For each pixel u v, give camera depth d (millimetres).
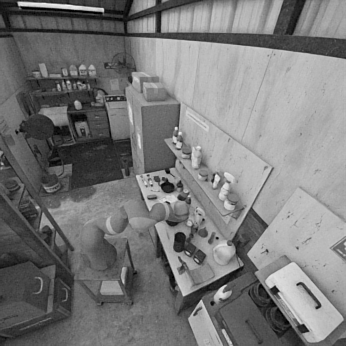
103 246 1245
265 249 1182
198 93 1591
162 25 2118
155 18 2119
